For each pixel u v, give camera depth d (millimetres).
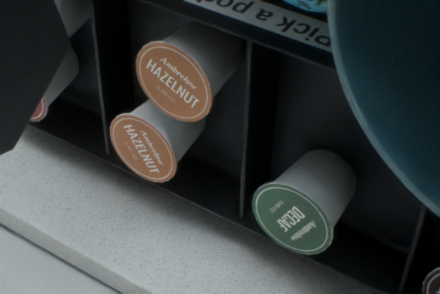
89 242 557
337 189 475
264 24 429
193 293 524
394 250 504
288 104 486
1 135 67
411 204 477
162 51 457
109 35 515
